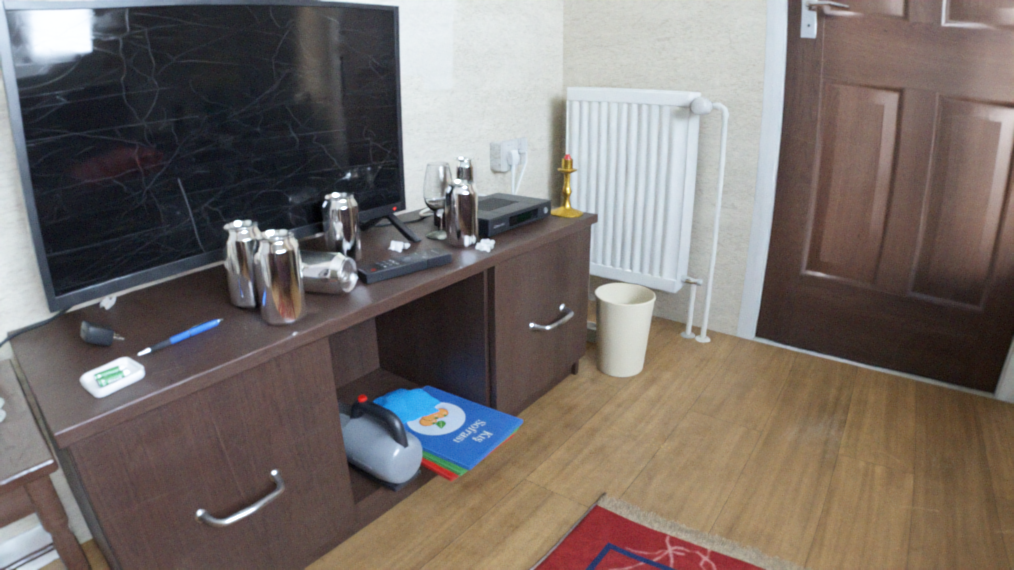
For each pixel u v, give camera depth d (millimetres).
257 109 886
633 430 1288
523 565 906
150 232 775
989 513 891
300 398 783
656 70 1685
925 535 868
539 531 986
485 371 1188
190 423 642
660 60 1668
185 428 636
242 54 839
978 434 1141
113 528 561
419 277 963
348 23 994
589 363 1604
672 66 1651
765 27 1450
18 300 724
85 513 718
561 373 1499
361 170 1097
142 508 593
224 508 697
